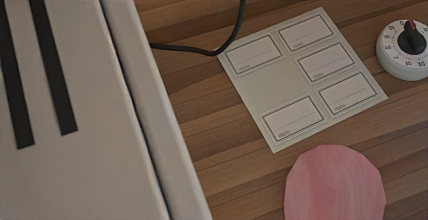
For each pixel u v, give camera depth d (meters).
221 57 0.668
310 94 0.650
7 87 0.289
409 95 0.662
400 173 0.607
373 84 0.665
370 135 0.629
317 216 0.568
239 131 0.618
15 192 0.261
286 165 0.601
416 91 0.666
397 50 0.665
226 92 0.643
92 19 0.318
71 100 0.289
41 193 0.261
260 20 0.704
